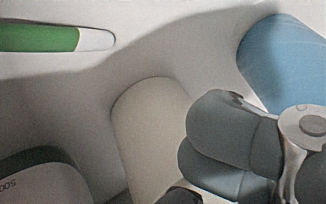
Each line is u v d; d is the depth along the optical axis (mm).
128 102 272
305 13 334
